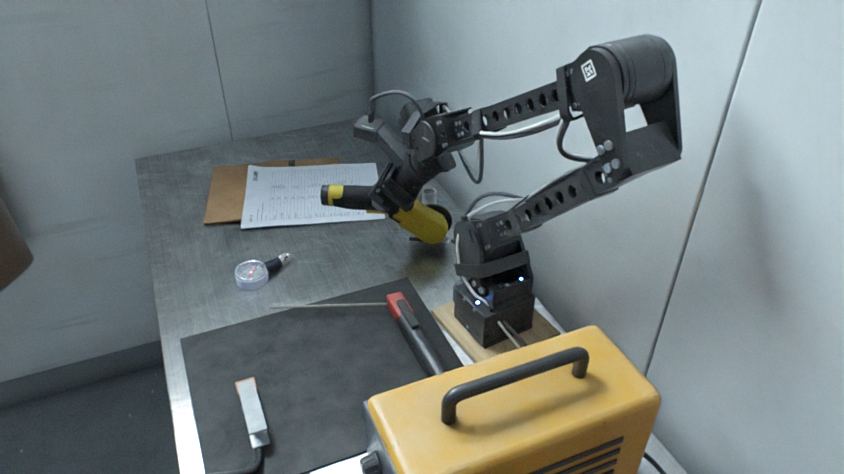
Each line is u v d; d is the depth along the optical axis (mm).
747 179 678
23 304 1737
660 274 844
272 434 902
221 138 1696
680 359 847
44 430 1832
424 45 1389
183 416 932
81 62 1465
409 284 1159
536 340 1034
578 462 696
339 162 1511
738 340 743
